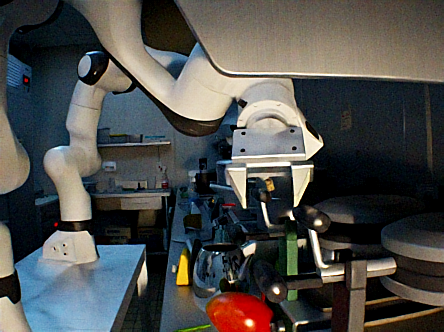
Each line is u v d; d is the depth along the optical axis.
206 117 0.616
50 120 4.538
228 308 0.690
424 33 0.286
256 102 0.533
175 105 0.618
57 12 0.678
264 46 0.269
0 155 0.615
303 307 0.680
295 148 0.486
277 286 0.395
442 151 0.976
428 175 1.046
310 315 0.641
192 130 0.628
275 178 1.282
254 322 0.666
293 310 0.670
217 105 0.603
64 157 1.169
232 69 0.267
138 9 0.614
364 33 0.279
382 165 1.329
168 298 0.988
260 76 0.273
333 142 1.789
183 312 0.891
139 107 4.677
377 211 0.662
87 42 4.522
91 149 1.287
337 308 0.464
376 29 0.280
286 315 0.663
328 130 1.847
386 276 0.475
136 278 1.196
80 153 1.249
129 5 0.587
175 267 1.149
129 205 4.096
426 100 1.039
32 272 1.089
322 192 1.305
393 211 0.657
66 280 1.033
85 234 1.251
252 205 1.411
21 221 2.679
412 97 1.114
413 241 0.429
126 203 4.092
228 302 0.700
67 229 1.227
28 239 2.789
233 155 0.490
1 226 0.605
